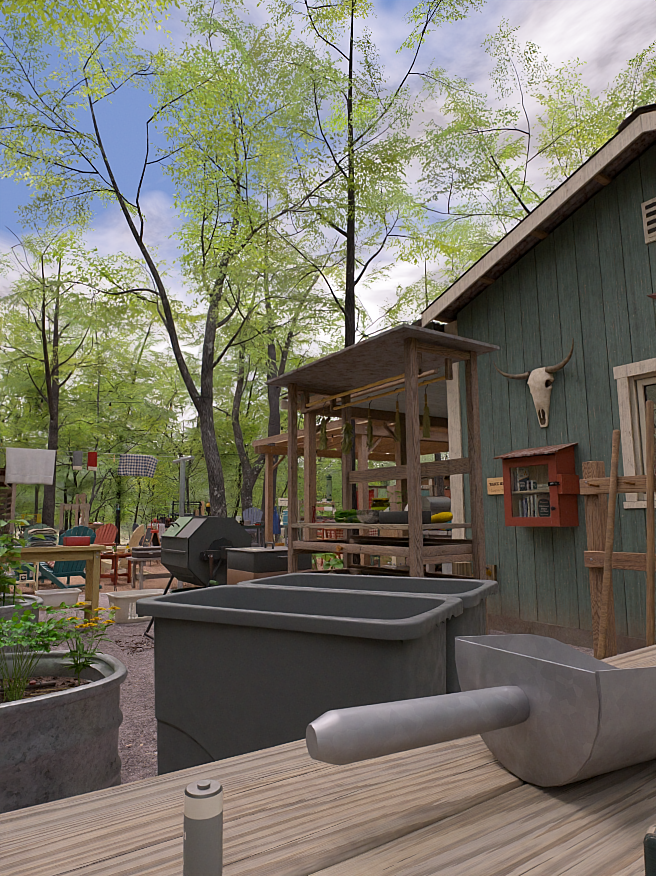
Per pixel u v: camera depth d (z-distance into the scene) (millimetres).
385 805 303
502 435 5183
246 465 20404
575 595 4479
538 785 318
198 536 4574
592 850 257
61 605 1601
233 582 3599
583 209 4647
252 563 3407
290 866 249
